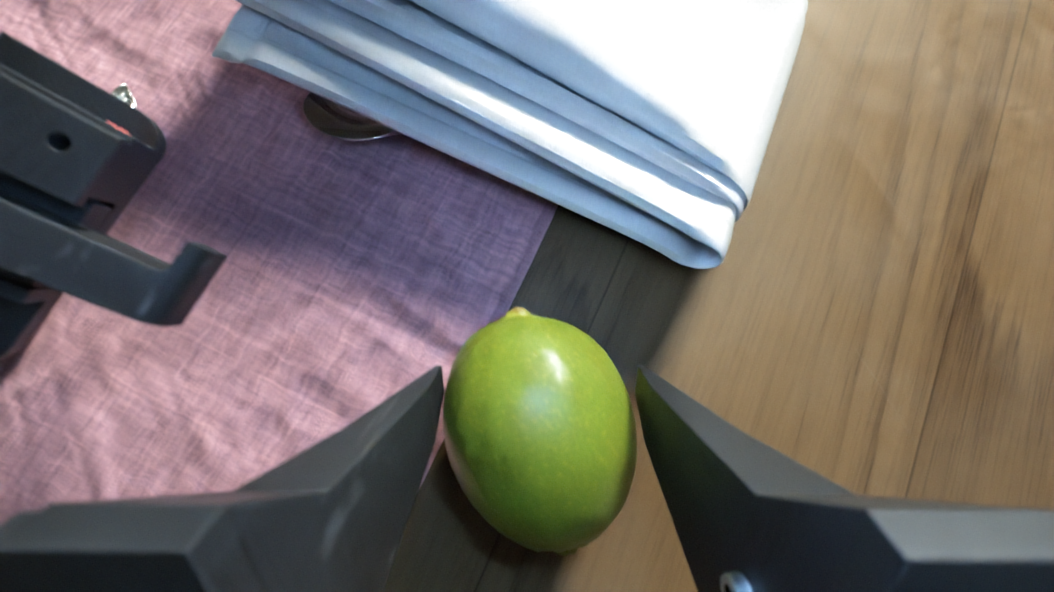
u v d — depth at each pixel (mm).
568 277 172
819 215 176
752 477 72
